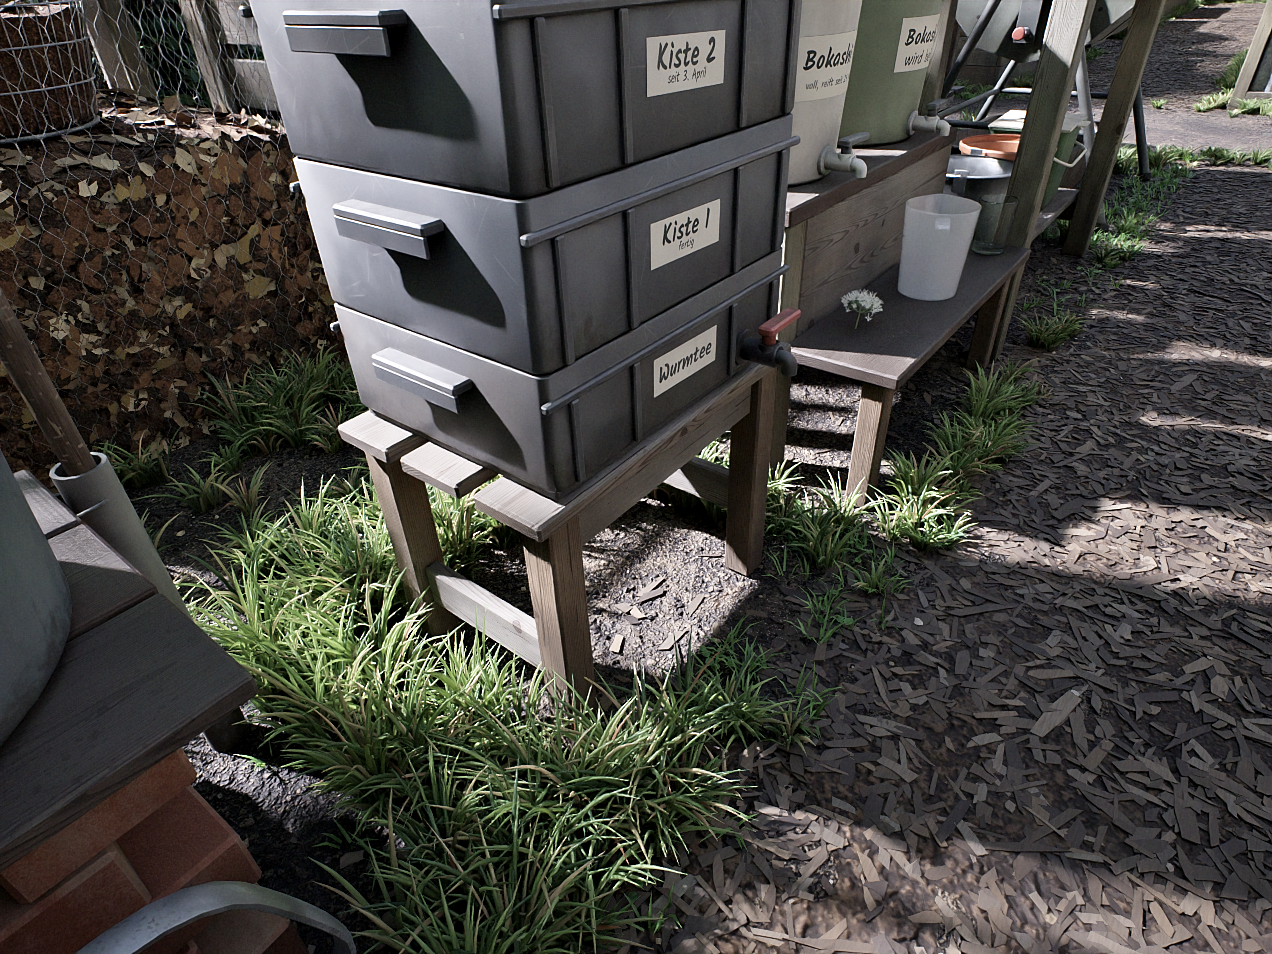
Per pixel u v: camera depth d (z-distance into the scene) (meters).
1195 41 6.591
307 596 0.953
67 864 0.476
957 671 0.951
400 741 0.759
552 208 0.539
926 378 1.609
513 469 0.682
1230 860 0.745
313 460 1.422
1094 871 0.741
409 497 0.859
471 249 0.571
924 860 0.757
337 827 0.810
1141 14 1.859
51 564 0.518
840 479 1.310
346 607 0.910
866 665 0.964
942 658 0.972
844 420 1.475
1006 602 1.048
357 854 0.782
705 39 0.611
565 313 0.580
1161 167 2.917
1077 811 0.792
